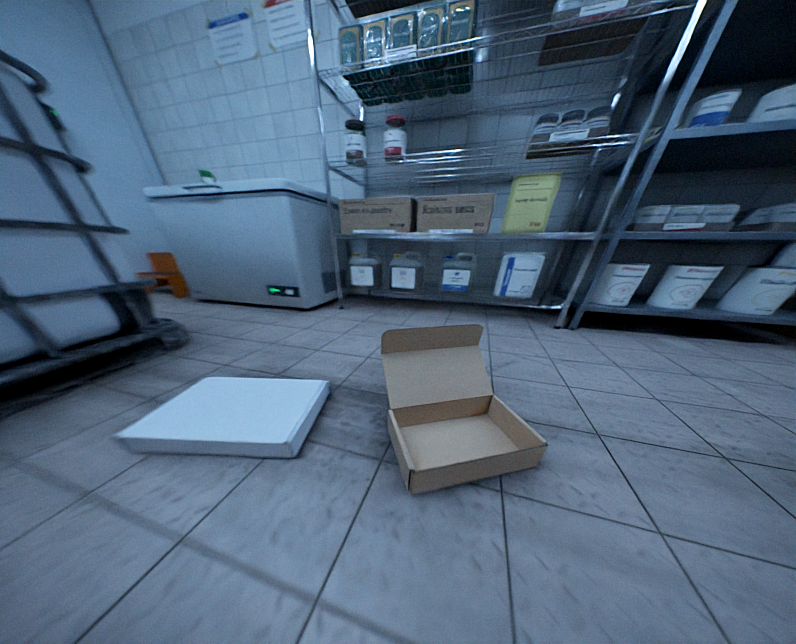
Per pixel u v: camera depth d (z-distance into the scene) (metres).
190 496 0.386
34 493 0.387
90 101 1.545
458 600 0.276
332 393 0.661
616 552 0.322
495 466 0.405
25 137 0.549
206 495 0.388
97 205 0.769
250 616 0.262
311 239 1.334
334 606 0.270
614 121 1.123
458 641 0.247
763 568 0.308
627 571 0.303
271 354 0.891
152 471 0.427
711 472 0.441
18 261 0.563
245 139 1.626
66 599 0.273
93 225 0.661
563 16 0.753
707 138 0.789
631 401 0.644
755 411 0.611
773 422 0.572
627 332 1.184
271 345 0.971
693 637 0.252
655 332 1.189
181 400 0.544
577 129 0.869
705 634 0.254
